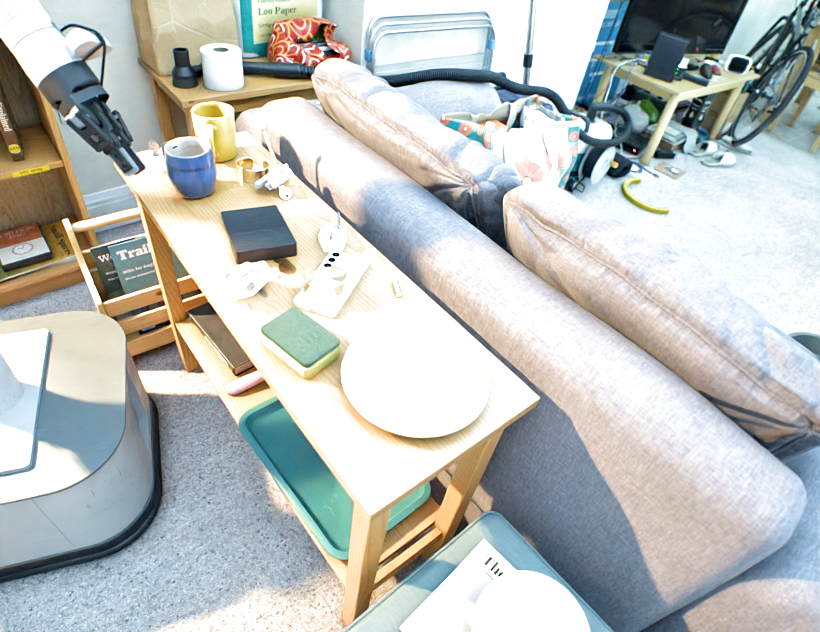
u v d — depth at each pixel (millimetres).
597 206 2439
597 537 765
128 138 743
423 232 847
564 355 694
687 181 2811
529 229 790
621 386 652
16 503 824
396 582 1096
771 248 2407
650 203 2547
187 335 1253
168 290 1202
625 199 2536
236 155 1051
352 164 961
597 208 2425
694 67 2861
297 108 1112
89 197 1706
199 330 1250
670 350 671
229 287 716
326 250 857
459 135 954
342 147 1006
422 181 957
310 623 1013
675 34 2764
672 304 660
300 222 911
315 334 680
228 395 1145
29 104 1411
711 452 593
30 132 1411
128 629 953
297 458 1055
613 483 696
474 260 803
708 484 581
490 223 940
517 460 848
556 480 791
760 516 551
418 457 605
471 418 632
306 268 823
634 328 708
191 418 1312
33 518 869
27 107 1412
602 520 743
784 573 590
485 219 927
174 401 1341
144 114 1665
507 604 694
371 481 574
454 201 918
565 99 2624
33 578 987
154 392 1351
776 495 563
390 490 570
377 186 918
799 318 2023
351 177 945
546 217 774
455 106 1558
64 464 872
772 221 2620
